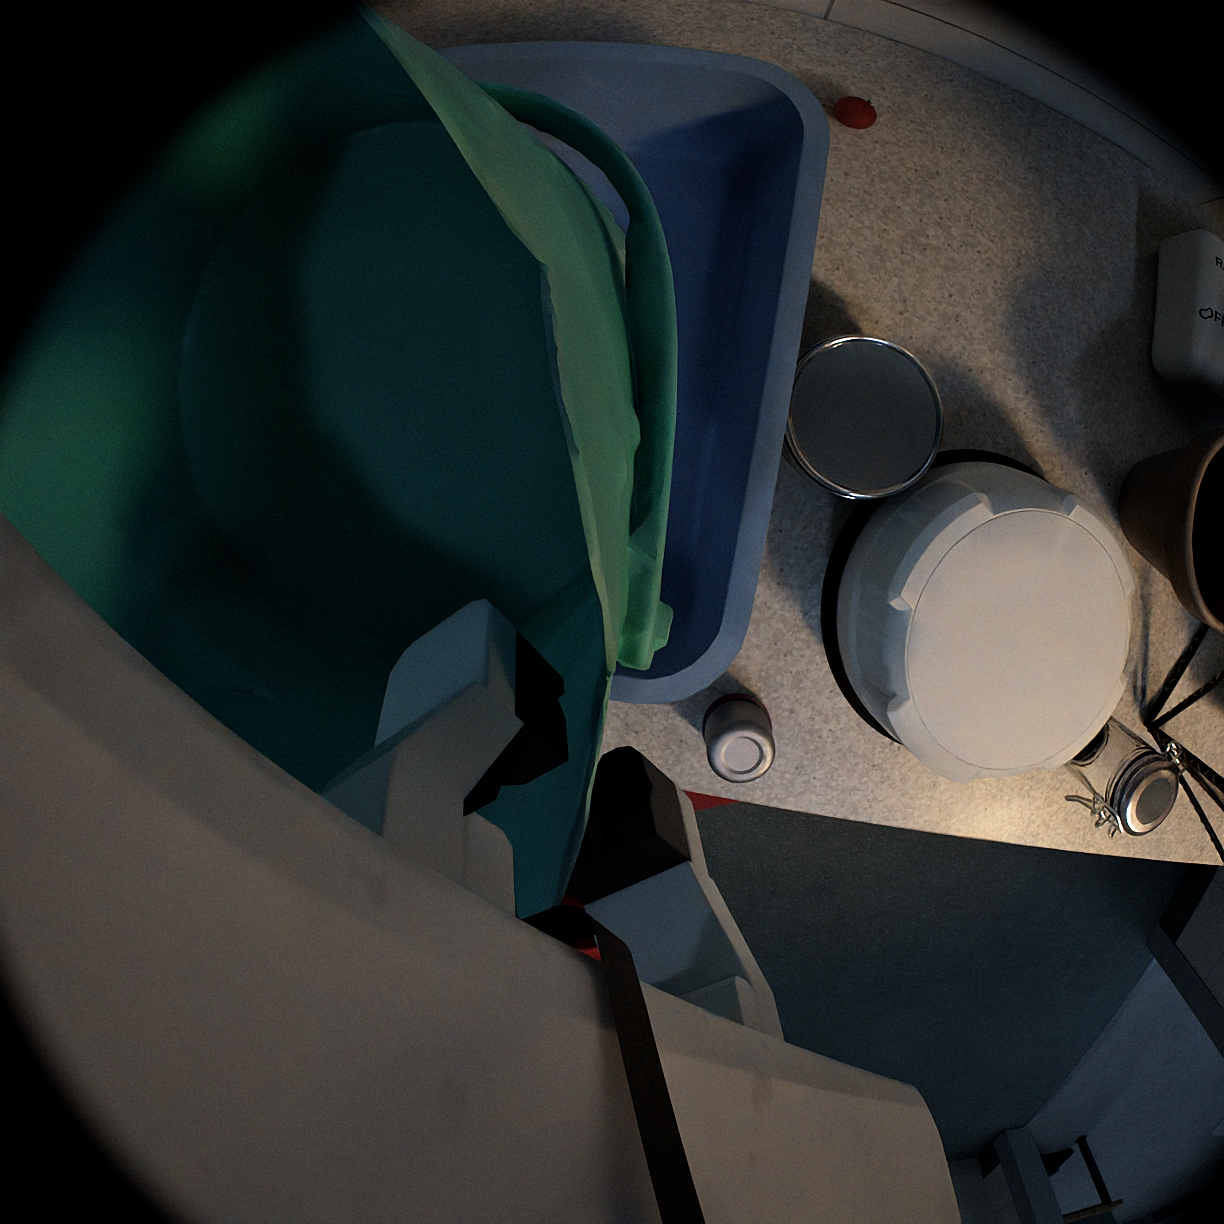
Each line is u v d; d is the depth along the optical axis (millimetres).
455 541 184
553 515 178
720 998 80
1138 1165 2197
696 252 308
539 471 171
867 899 1472
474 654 72
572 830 72
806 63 263
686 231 304
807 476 312
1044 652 301
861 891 1464
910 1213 69
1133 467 333
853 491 305
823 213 301
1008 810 418
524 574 188
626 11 250
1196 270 244
